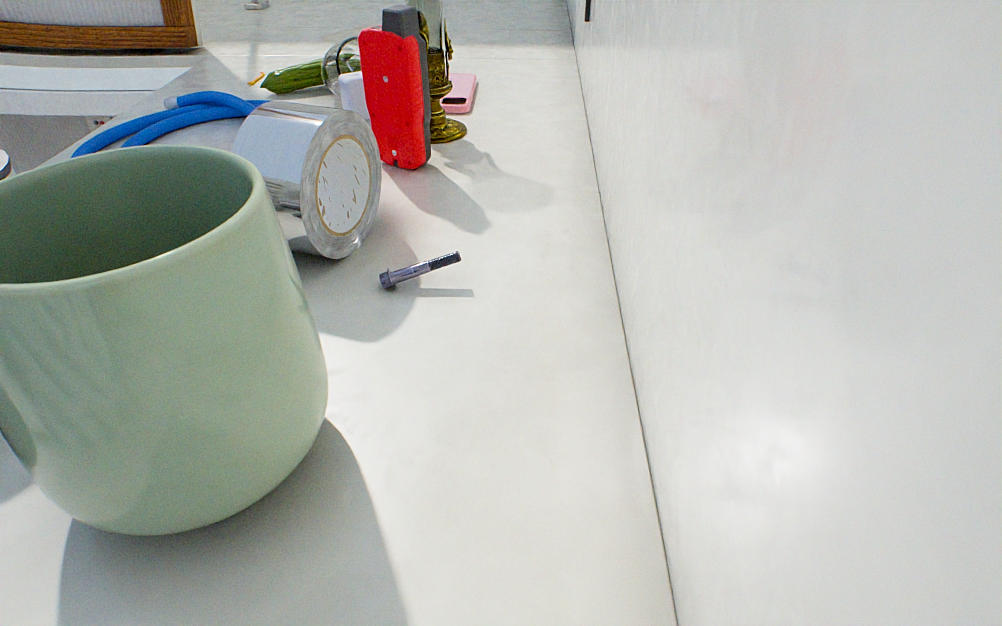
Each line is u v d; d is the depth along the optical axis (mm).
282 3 1437
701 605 247
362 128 520
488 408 390
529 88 922
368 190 548
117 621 279
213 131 775
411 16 599
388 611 286
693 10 283
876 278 128
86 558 304
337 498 336
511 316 468
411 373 416
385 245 552
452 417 383
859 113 136
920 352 113
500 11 1362
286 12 1354
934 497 107
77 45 1069
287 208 464
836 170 147
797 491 163
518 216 598
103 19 1061
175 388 249
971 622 98
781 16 181
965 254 101
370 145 537
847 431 138
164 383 245
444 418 383
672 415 303
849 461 137
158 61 1076
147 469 260
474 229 577
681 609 277
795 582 162
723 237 231
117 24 1063
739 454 208
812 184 159
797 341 166
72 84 1104
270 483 305
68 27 1057
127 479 260
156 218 339
